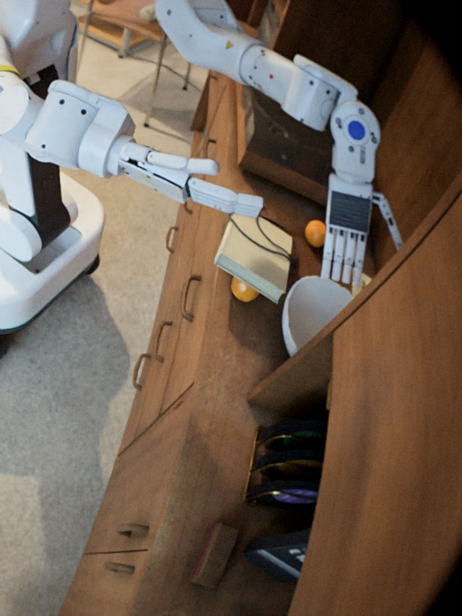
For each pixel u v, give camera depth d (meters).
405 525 0.237
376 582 0.238
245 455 0.697
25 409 1.503
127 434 1.295
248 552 0.600
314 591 0.323
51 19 0.756
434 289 0.288
